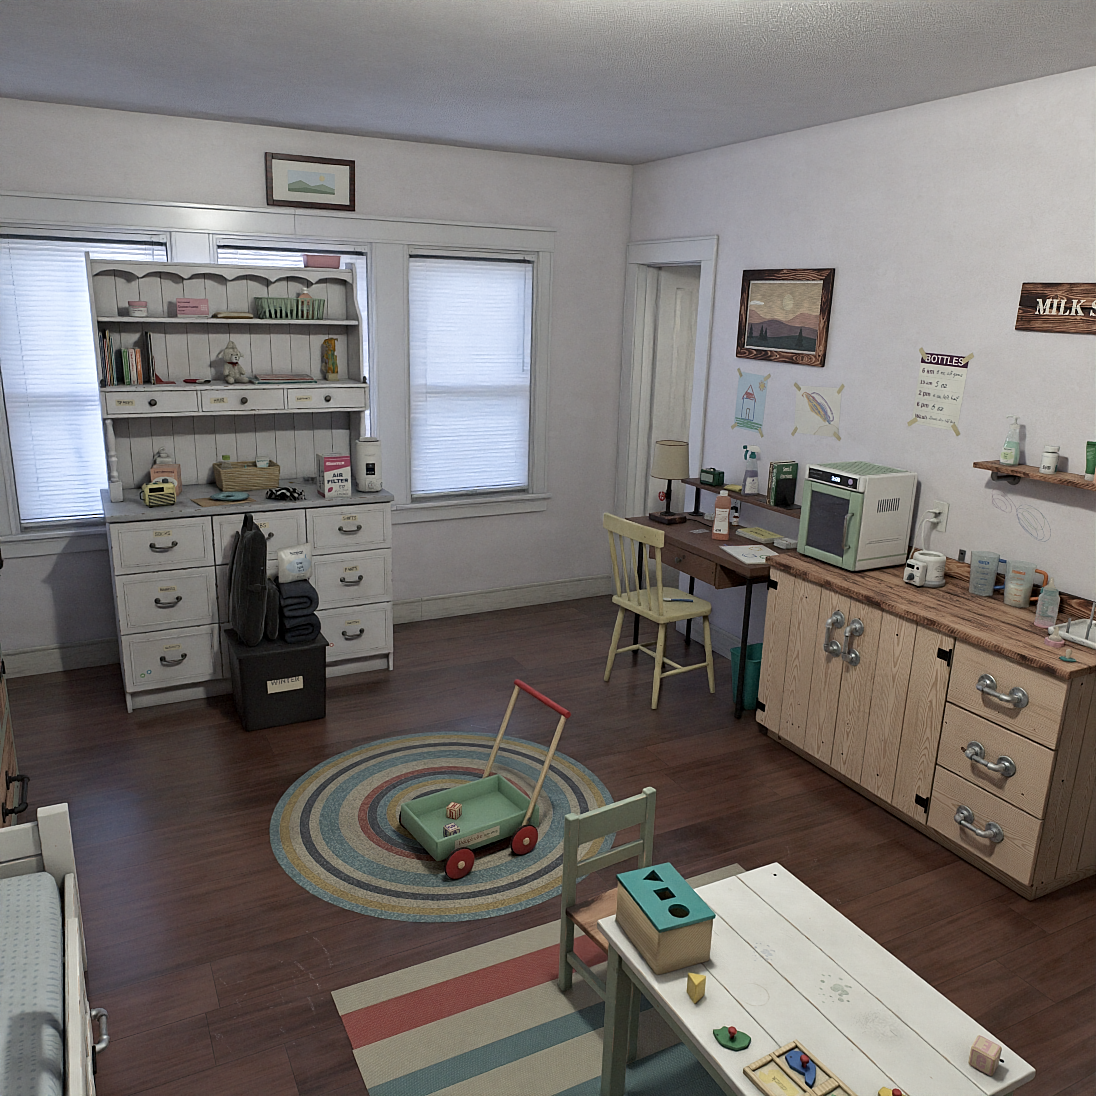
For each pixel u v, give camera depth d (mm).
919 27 2533
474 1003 2409
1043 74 2991
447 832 2997
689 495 4991
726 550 4102
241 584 3816
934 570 3361
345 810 3298
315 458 4648
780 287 4211
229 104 3808
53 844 2365
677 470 4504
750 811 3369
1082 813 2868
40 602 4340
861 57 2848
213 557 4002
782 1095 1575
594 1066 2220
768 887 2148
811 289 4038
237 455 4468
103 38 2862
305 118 4065
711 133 4162
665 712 4170
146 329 4147
